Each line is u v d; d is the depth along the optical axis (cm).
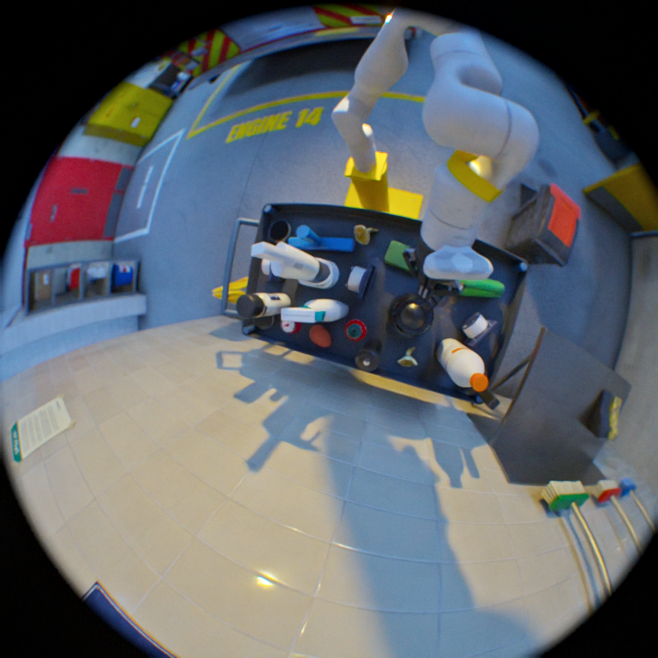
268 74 71.2
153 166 133.0
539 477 46.4
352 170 59.4
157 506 22.1
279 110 95.0
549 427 56.1
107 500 15.7
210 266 153.3
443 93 5.3
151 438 35.5
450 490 44.3
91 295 138.8
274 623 11.8
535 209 58.5
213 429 47.2
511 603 11.2
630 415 55.7
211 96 85.3
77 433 21.1
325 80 74.8
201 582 13.9
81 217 93.9
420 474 49.3
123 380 47.9
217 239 144.7
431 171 96.9
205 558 18.2
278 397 70.9
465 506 39.0
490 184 11.5
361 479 45.1
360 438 60.2
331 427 62.4
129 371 53.6
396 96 74.7
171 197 142.1
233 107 94.9
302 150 108.6
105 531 10.4
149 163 132.3
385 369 64.4
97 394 35.8
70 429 19.9
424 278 33.7
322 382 90.4
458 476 49.6
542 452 59.2
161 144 119.1
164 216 150.7
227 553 20.8
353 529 31.9
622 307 70.4
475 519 34.8
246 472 38.7
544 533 25.5
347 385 93.3
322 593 18.6
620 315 73.6
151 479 26.3
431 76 53.5
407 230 51.5
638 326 54.3
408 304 46.2
